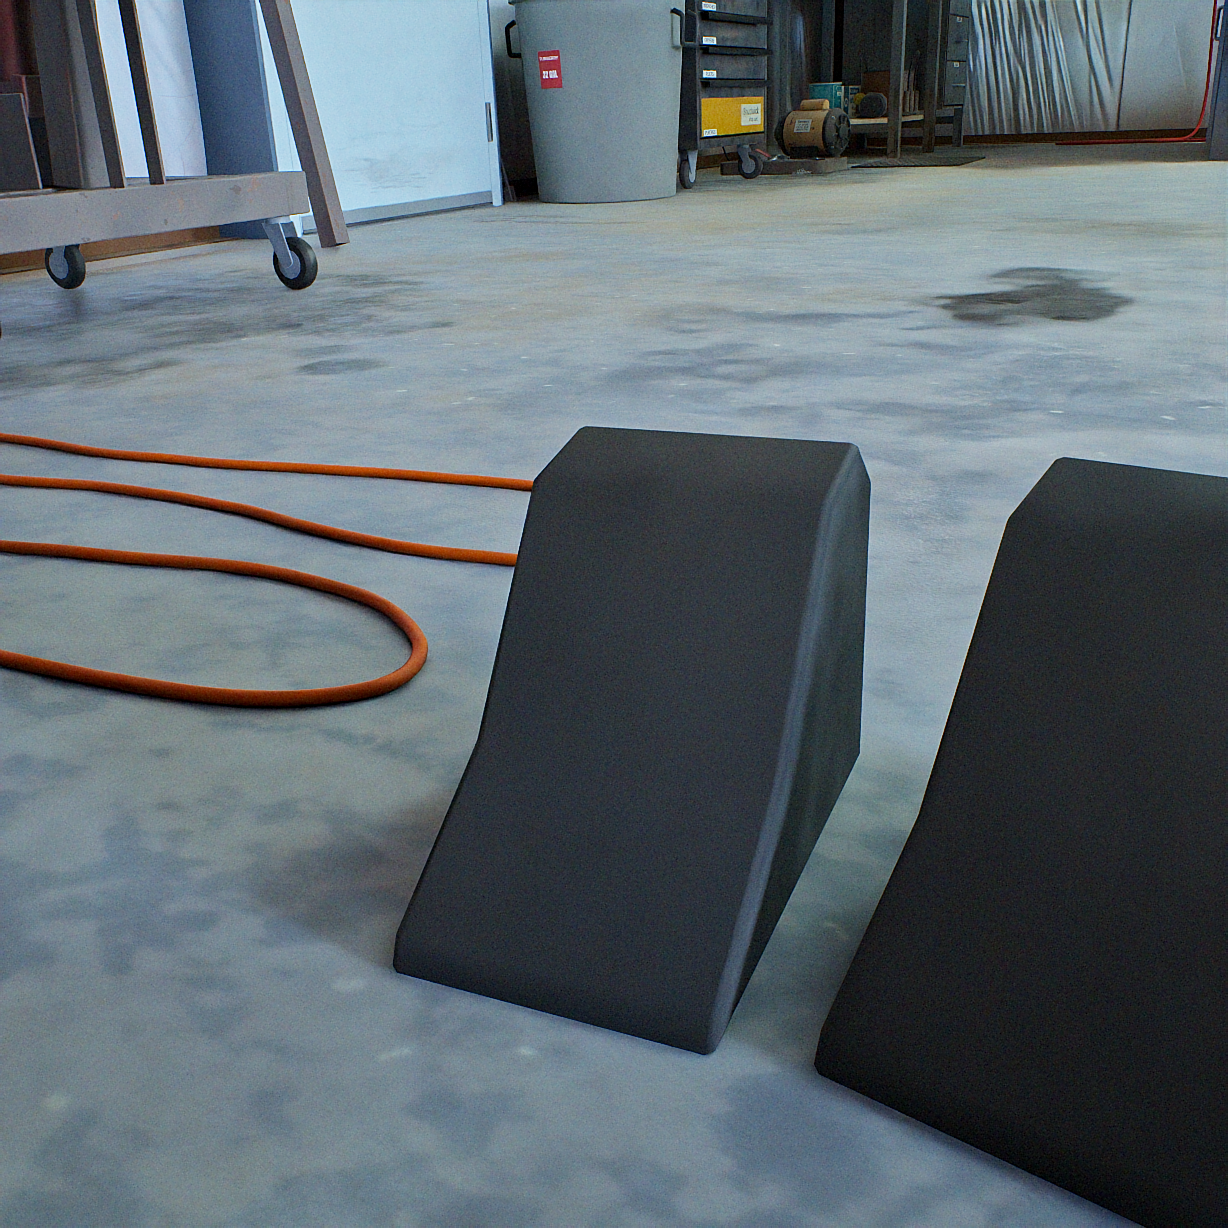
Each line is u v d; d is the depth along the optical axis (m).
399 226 3.327
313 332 1.709
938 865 0.386
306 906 0.458
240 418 1.226
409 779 0.543
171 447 1.126
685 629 0.440
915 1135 0.345
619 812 0.426
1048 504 0.412
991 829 0.386
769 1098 0.360
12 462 1.099
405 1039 0.390
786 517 0.437
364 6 3.238
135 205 1.816
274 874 0.478
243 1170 0.344
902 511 0.865
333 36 3.151
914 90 6.142
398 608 0.711
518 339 1.587
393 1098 0.367
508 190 4.022
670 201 3.781
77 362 1.564
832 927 0.434
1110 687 0.379
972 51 6.828
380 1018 0.399
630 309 1.785
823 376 1.297
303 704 0.612
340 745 0.575
